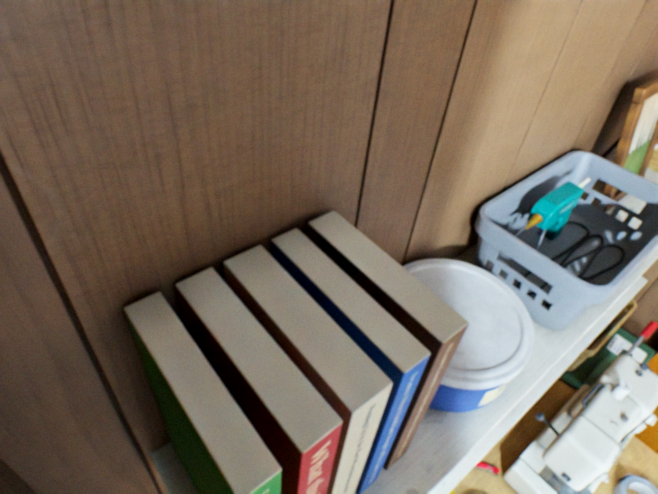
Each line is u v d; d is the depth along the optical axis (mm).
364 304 322
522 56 471
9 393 291
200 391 264
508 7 404
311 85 307
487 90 465
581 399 1216
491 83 462
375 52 329
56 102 211
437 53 376
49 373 303
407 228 529
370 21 308
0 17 180
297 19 270
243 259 345
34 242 247
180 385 266
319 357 287
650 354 1578
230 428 249
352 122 357
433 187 511
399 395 308
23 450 329
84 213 253
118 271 292
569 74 576
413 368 290
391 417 330
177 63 238
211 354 319
